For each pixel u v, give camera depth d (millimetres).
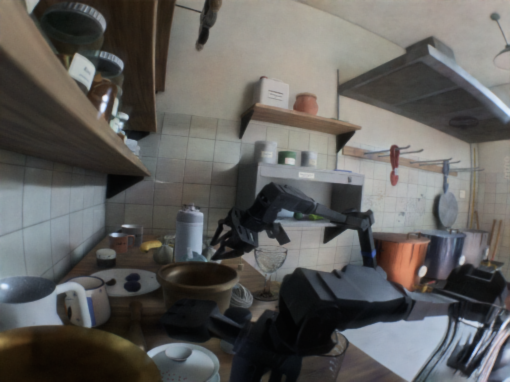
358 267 231
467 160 2441
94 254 787
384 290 194
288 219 1415
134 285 529
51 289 226
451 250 1502
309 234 1615
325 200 1638
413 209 2021
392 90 1467
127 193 1215
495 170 2349
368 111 1799
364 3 1472
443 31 1577
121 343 177
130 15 310
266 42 1478
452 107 1547
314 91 1614
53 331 166
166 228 1292
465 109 1527
